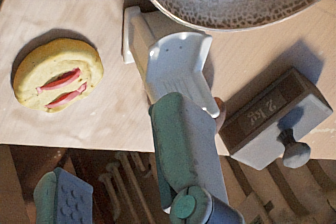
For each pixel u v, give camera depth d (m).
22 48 0.448
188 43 0.457
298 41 0.575
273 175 1.453
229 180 1.454
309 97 0.582
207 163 0.158
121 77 0.517
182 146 0.159
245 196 1.425
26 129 0.519
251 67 0.577
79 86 0.484
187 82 0.473
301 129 0.623
